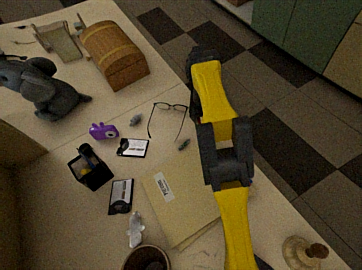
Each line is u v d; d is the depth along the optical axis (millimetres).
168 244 635
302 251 542
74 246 665
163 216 658
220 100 409
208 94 424
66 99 885
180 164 739
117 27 1015
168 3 2681
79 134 876
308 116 1663
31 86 797
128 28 1210
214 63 485
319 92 1763
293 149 1540
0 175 766
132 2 2776
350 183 1389
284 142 1574
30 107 978
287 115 1688
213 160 382
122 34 980
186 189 692
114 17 1276
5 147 750
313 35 1628
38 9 2848
